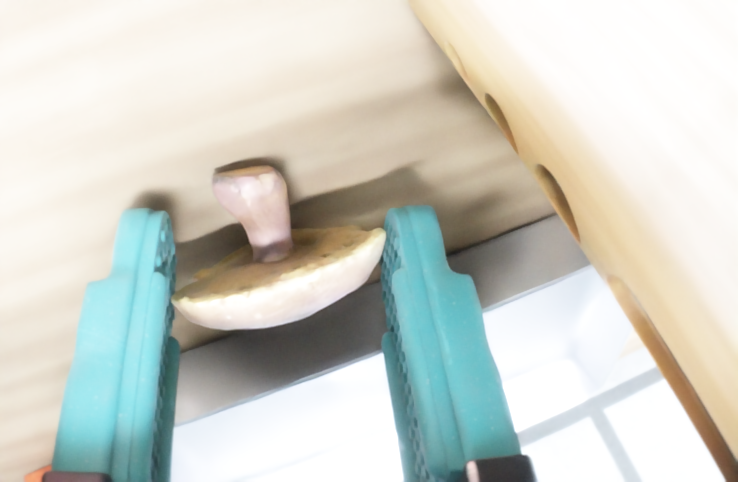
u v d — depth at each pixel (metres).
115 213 0.164
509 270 0.223
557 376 0.356
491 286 0.219
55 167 0.146
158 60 0.136
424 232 0.150
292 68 0.151
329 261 0.143
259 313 0.139
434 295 0.136
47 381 0.209
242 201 0.154
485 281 0.221
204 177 0.167
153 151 0.154
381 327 0.215
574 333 0.335
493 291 0.218
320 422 0.305
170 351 0.147
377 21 0.149
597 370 0.335
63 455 0.101
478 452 0.110
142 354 0.120
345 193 0.192
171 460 0.129
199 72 0.142
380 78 0.163
